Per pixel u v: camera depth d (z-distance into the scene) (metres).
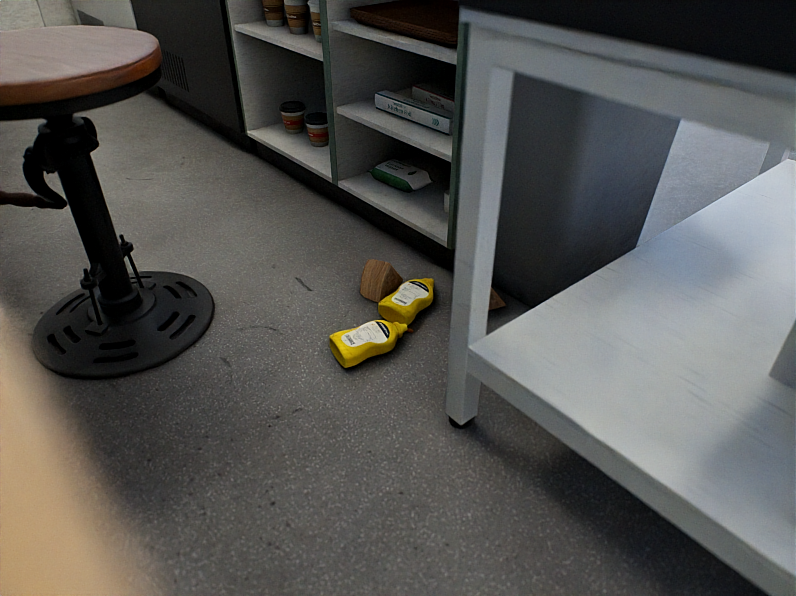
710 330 1.153
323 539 1.055
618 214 1.566
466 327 1.095
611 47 0.667
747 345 1.117
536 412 1.031
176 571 1.007
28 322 1.552
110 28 1.319
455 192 1.553
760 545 0.789
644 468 0.890
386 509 1.104
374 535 1.061
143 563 1.019
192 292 1.661
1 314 1.580
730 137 2.604
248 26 2.093
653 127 1.453
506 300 1.632
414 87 1.843
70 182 1.288
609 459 0.935
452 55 1.394
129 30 1.304
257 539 1.055
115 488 1.141
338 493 1.132
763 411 0.982
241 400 1.328
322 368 1.412
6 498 0.072
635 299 1.234
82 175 1.289
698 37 0.588
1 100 1.000
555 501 1.118
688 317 1.185
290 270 1.751
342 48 1.751
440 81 2.044
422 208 1.813
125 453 1.208
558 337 1.135
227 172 2.305
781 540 0.795
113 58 1.117
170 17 2.445
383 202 1.844
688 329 1.155
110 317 1.481
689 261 1.352
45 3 3.308
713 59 0.585
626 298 1.237
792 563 0.769
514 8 0.738
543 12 0.709
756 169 2.332
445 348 1.470
